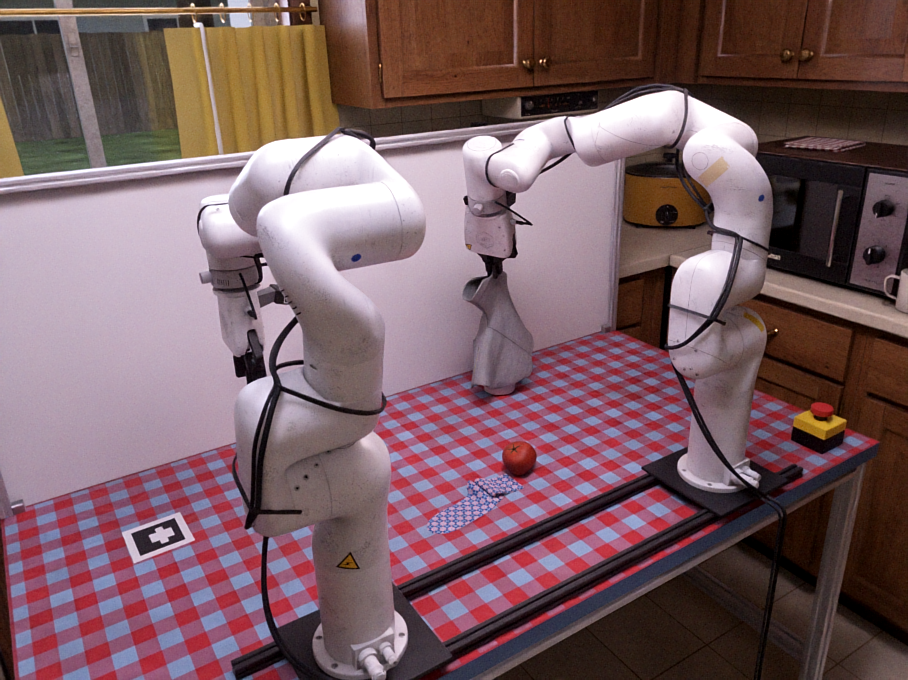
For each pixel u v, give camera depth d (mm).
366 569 877
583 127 1210
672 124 1142
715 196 1109
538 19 2066
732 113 2626
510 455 1355
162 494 1354
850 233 1795
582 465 1399
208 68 1843
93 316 1296
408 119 2295
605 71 2250
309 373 754
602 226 1898
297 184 781
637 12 2254
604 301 1988
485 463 1416
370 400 774
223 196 1091
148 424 1409
